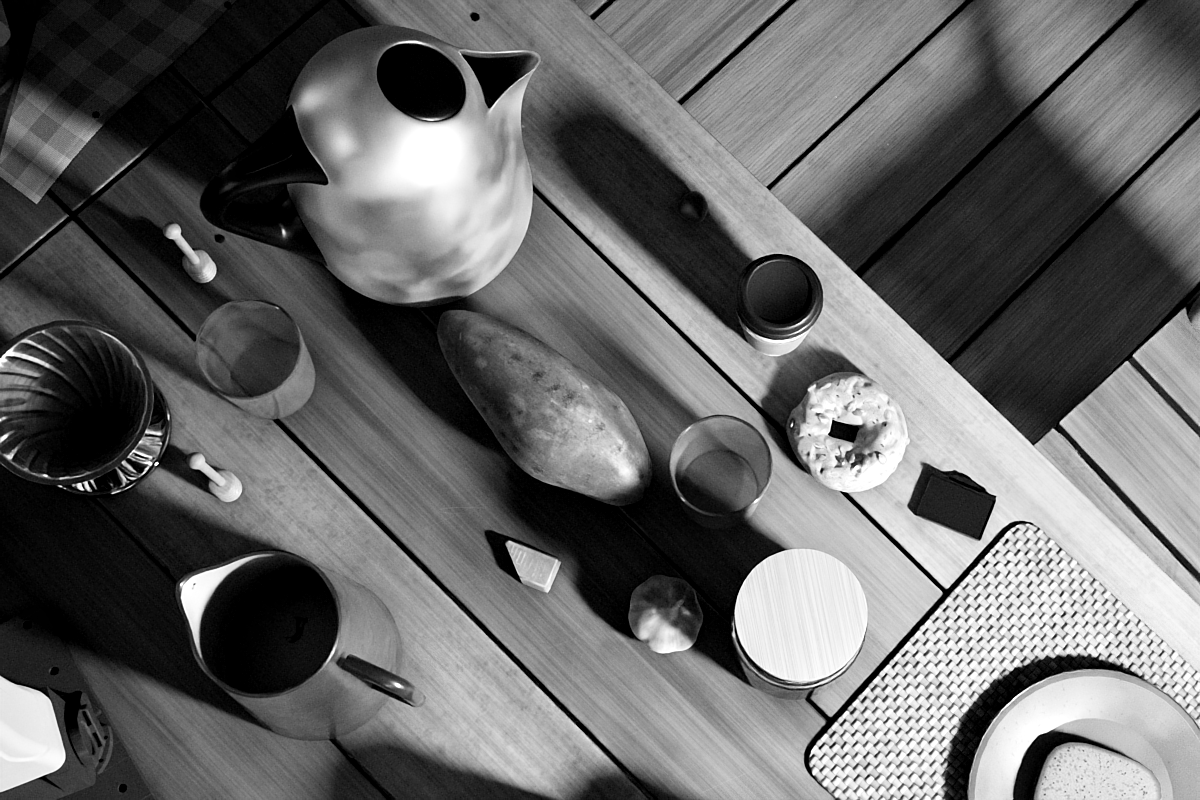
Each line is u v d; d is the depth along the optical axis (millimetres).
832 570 1519
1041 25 2567
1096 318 2492
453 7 1712
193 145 1662
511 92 1502
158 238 1643
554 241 1677
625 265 1679
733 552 1638
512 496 1629
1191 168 2547
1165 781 1626
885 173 2503
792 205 2481
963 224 2500
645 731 1600
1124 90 2560
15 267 1626
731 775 1600
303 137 1444
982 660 1637
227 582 1446
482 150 1483
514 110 1531
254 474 1611
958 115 2530
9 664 1550
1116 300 2499
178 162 1658
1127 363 2009
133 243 1640
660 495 1642
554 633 1609
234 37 1686
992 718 1627
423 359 1645
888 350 1688
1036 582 1655
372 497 1617
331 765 1569
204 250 1645
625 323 1669
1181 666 1653
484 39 1708
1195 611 1668
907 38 2544
